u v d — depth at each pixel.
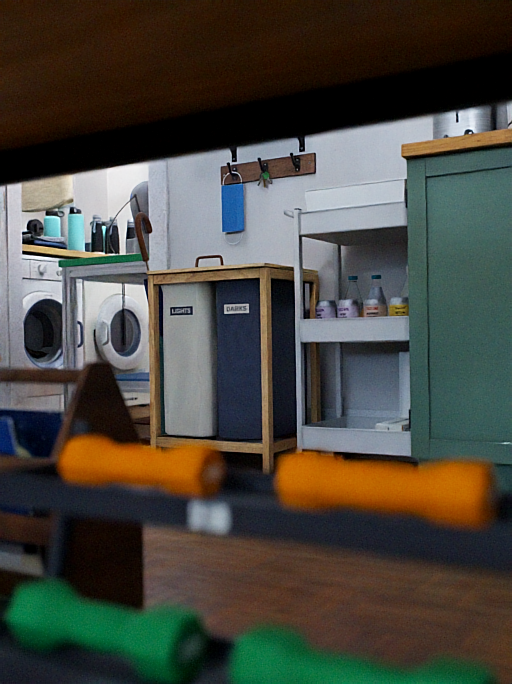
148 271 2.561
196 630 0.562
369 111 0.920
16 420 1.125
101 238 4.565
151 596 1.248
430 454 2.007
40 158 1.195
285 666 0.498
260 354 2.391
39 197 4.185
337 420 2.556
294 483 0.539
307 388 2.761
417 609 1.170
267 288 2.351
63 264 3.689
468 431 1.964
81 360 4.313
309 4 0.712
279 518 0.509
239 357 2.423
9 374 1.123
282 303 2.486
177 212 3.041
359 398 2.660
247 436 2.411
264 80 0.920
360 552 0.481
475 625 1.102
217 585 1.299
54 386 4.137
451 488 0.487
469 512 0.482
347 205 2.271
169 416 2.563
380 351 2.620
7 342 3.581
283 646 0.504
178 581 1.323
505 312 1.914
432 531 0.457
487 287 1.936
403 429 2.182
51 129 1.118
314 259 2.741
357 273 2.659
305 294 2.761
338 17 0.742
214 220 2.953
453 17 0.747
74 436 0.736
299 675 0.495
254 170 2.843
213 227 2.956
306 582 1.307
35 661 0.563
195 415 2.509
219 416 2.469
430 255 2.009
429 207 2.009
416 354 2.023
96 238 4.550
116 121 1.083
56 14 0.725
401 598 1.220
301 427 2.326
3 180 1.237
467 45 0.819
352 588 1.271
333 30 0.774
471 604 1.187
